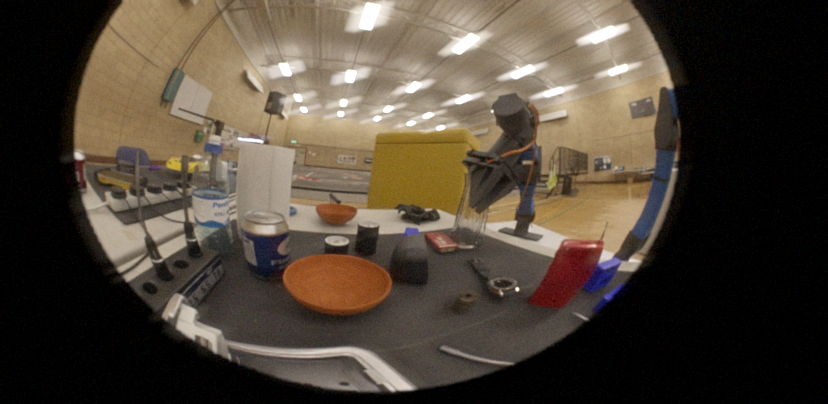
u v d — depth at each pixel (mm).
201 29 2812
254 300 95
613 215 877
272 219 190
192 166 524
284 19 5649
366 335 74
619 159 3329
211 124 5141
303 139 17289
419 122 20564
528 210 451
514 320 55
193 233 110
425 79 10950
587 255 58
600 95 4584
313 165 17118
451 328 76
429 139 1354
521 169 415
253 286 123
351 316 108
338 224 458
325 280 170
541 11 3164
